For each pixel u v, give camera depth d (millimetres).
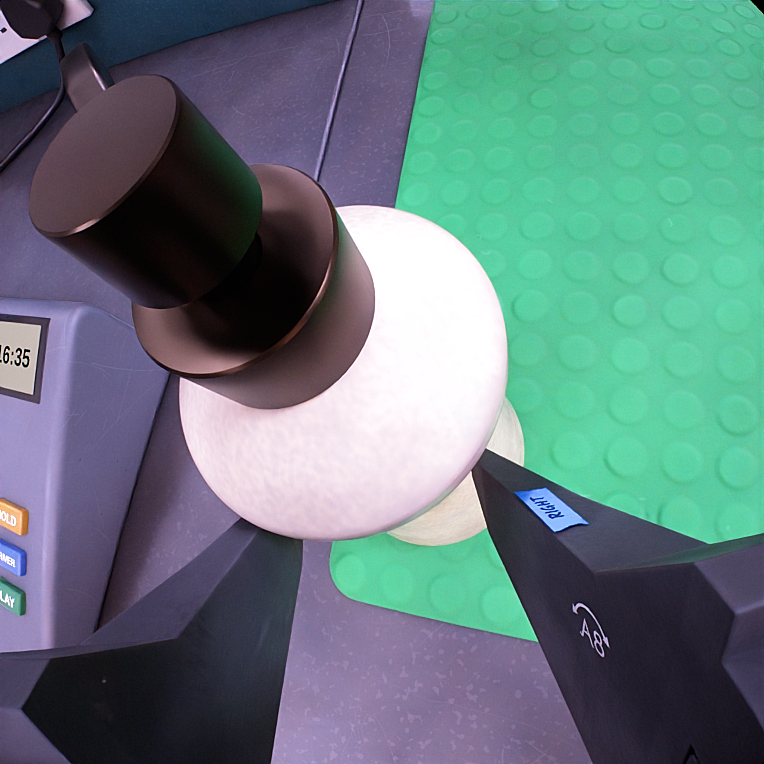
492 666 170
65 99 409
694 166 200
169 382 257
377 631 186
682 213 195
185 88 343
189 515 229
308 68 304
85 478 210
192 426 86
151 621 64
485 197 228
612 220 204
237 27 349
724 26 216
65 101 408
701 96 208
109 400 219
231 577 76
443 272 78
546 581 74
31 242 347
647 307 189
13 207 376
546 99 235
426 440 71
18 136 421
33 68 399
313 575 201
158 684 54
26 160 396
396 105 268
